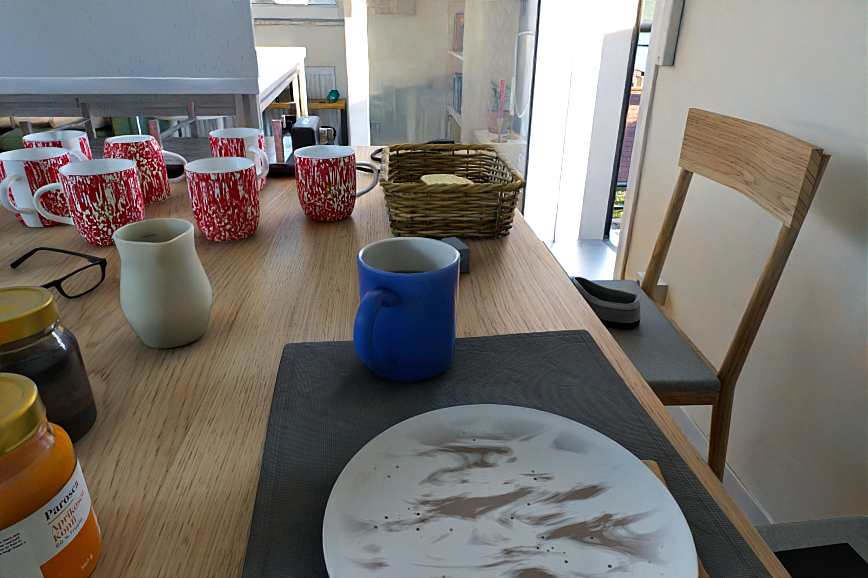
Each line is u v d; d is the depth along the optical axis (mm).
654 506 327
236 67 1255
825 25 1052
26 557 262
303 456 382
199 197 712
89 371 473
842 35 1015
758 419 1273
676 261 1606
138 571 305
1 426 246
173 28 1210
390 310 429
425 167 944
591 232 2925
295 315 566
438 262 482
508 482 355
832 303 1055
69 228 783
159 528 331
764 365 1248
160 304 479
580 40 2534
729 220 1357
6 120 3120
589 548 312
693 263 1519
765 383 1246
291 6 3805
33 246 722
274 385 459
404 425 382
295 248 728
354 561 293
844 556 668
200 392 449
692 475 372
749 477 1311
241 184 717
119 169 757
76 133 923
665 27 1557
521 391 452
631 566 298
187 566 308
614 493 343
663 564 295
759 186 995
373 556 301
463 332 540
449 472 361
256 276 649
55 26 1182
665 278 1670
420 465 363
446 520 328
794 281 1150
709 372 1013
